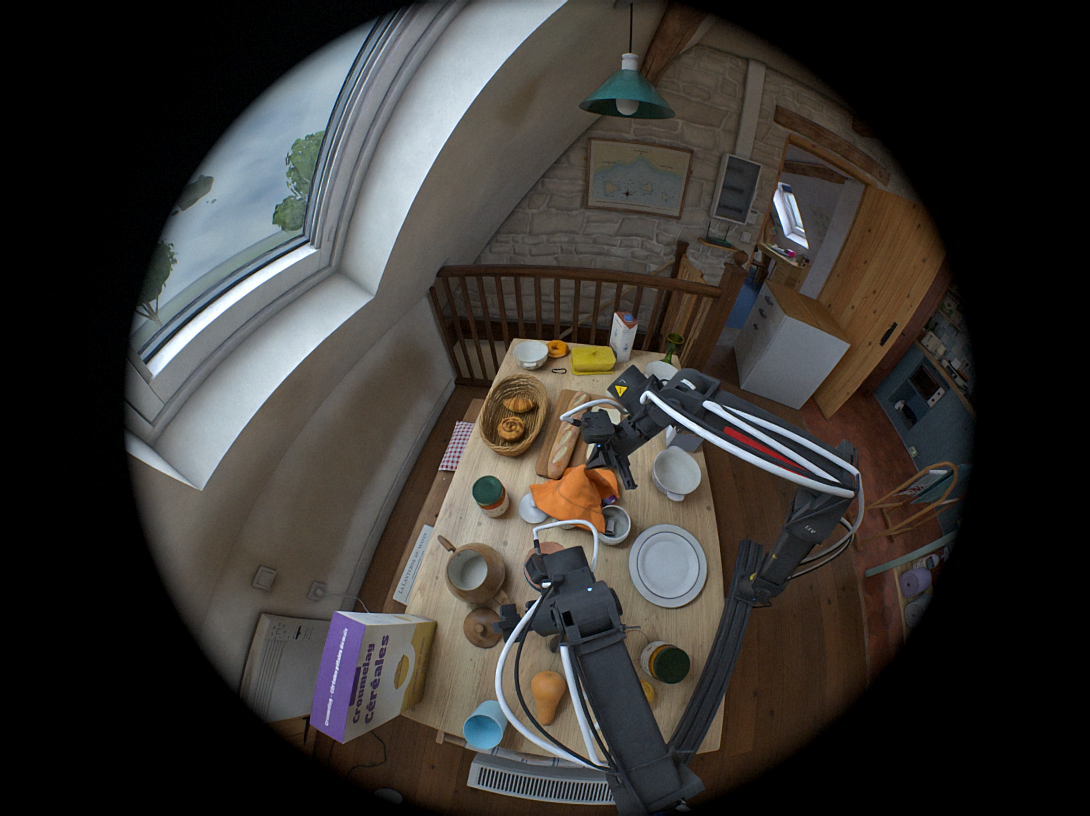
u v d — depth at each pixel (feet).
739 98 2.898
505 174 3.067
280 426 1.840
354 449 3.426
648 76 2.457
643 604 1.580
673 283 3.839
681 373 1.118
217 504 1.076
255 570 1.663
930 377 3.778
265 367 1.436
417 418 5.094
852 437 5.277
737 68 2.335
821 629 2.510
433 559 1.789
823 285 5.692
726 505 4.396
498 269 4.142
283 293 1.570
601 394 2.984
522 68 1.040
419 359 4.919
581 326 8.505
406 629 1.113
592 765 0.387
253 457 1.504
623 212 5.754
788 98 2.388
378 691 0.755
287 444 2.208
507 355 3.477
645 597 1.569
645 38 1.360
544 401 2.594
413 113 1.119
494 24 0.650
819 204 5.954
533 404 2.718
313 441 2.673
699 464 2.351
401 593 2.300
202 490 0.860
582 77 1.716
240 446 1.238
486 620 1.472
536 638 1.447
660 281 3.862
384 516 4.115
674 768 0.342
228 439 1.099
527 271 4.109
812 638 2.460
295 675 1.545
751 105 2.865
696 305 4.089
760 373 5.964
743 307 10.261
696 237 5.816
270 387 1.434
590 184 5.310
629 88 1.082
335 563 2.930
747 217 4.811
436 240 2.930
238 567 1.462
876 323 3.844
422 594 1.603
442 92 1.019
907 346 4.371
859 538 3.347
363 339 2.967
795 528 0.824
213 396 1.071
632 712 0.510
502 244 6.886
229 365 1.209
